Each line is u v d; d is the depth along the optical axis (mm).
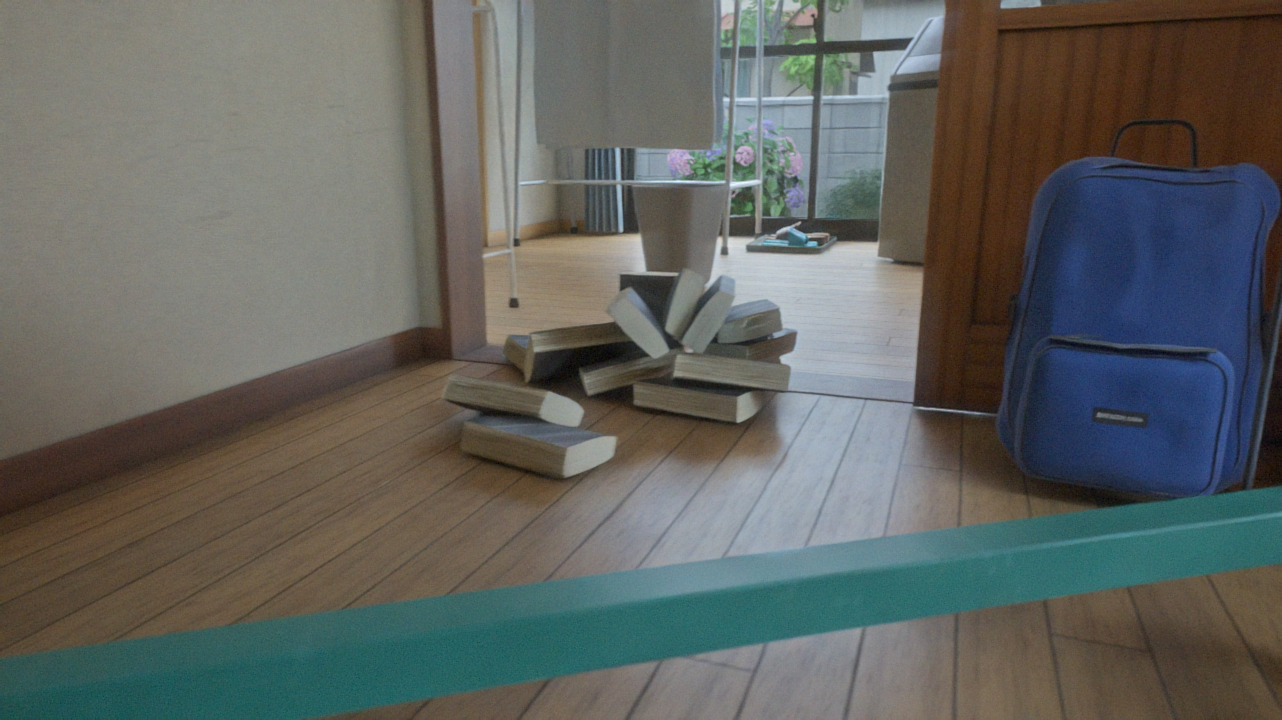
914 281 2715
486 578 850
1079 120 1229
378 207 1593
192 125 1203
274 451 1208
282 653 361
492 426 1161
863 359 1721
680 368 1319
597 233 4255
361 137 1534
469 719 642
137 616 786
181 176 1193
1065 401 989
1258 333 976
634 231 4332
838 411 1383
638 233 4244
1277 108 1149
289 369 1407
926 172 2966
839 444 1229
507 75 3731
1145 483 972
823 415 1362
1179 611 792
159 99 1153
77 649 365
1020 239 1288
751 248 3493
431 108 1616
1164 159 1204
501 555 897
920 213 3009
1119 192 994
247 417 1329
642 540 930
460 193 1700
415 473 1124
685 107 3402
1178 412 940
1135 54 1189
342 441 1247
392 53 1597
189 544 927
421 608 394
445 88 1624
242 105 1282
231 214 1278
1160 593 823
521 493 1057
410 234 1691
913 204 3029
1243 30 1143
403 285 1683
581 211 4267
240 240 1297
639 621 401
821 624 430
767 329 1455
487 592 408
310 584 840
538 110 3637
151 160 1148
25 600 816
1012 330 1097
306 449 1215
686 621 408
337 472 1128
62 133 1036
